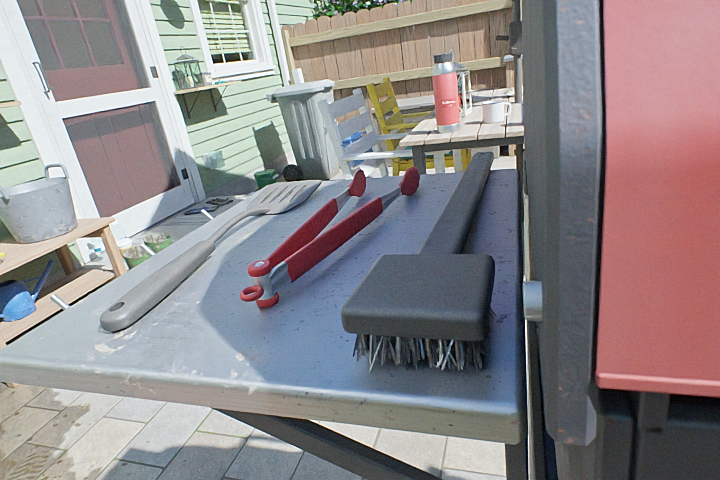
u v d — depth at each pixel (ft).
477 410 0.659
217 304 1.067
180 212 11.327
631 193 0.350
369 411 0.715
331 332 0.884
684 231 0.350
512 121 5.975
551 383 0.443
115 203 10.123
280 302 1.029
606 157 0.352
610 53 0.341
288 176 14.456
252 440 4.633
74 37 8.765
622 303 0.386
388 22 15.089
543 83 0.381
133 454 4.702
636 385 0.409
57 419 5.409
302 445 1.017
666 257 0.361
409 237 1.271
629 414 0.498
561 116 0.353
